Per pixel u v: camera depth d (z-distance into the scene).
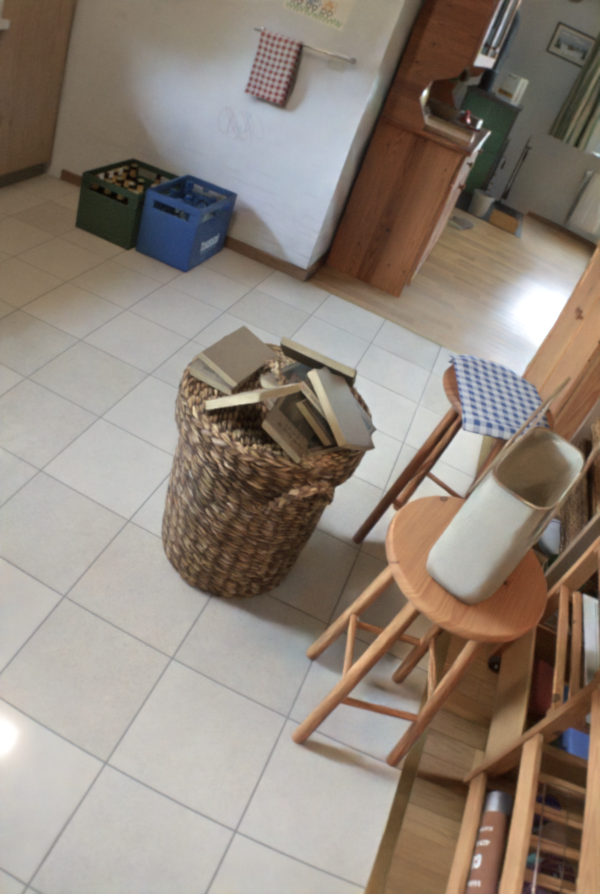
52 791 1.075
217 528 1.387
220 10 2.467
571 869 1.018
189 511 1.410
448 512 1.142
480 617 0.969
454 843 1.226
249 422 1.285
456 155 2.776
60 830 1.022
